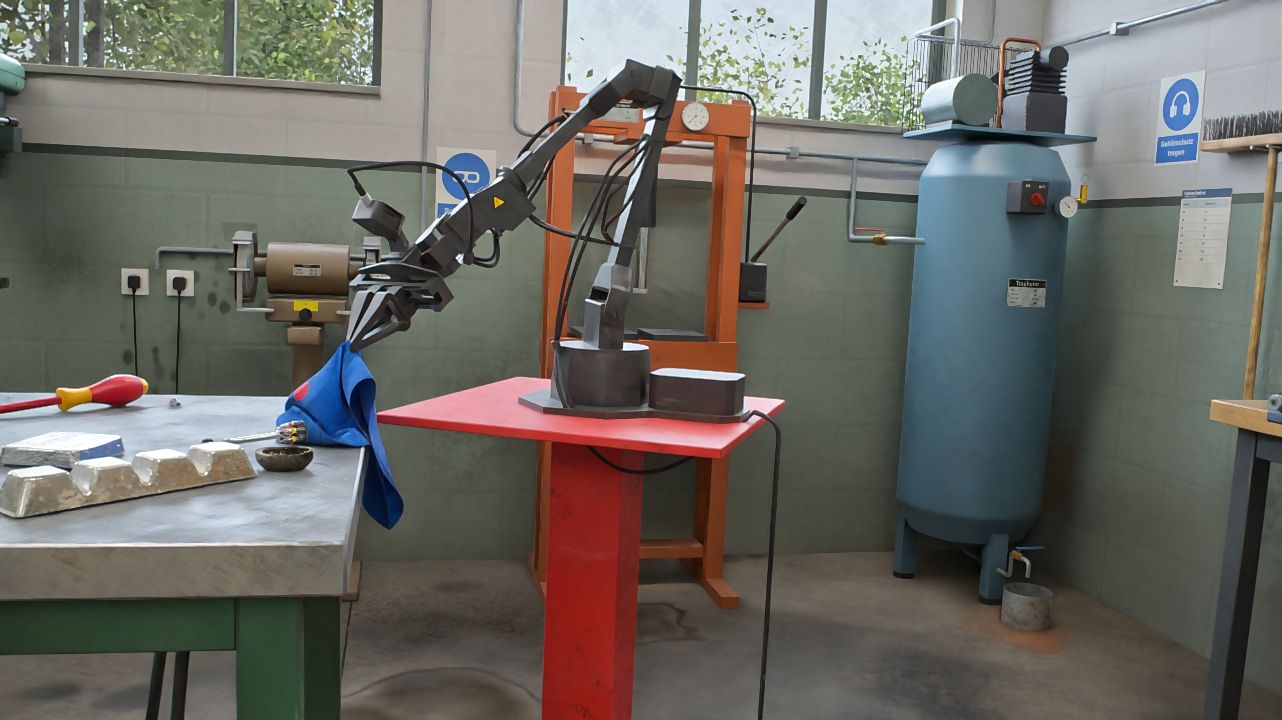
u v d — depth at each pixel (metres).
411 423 1.271
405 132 3.548
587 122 1.356
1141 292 3.449
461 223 1.328
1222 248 3.096
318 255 3.235
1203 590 3.143
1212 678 2.217
